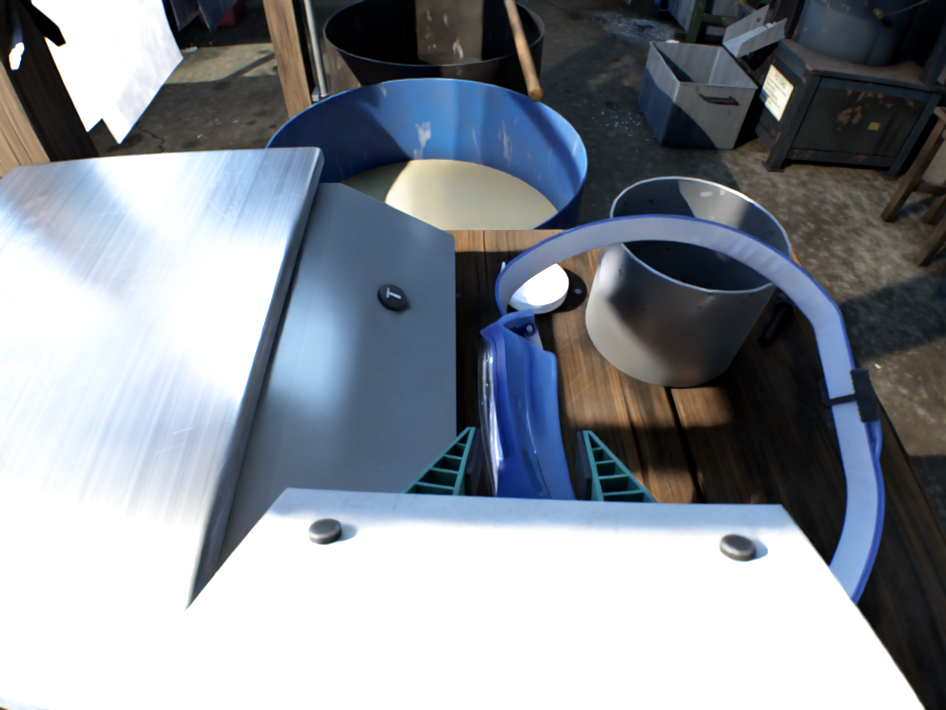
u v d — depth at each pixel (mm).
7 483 183
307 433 233
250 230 280
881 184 2011
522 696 63
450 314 331
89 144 500
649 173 1959
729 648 68
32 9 377
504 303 238
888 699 57
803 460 319
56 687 141
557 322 386
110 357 224
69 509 179
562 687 64
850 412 206
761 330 388
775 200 1886
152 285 252
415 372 288
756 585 80
